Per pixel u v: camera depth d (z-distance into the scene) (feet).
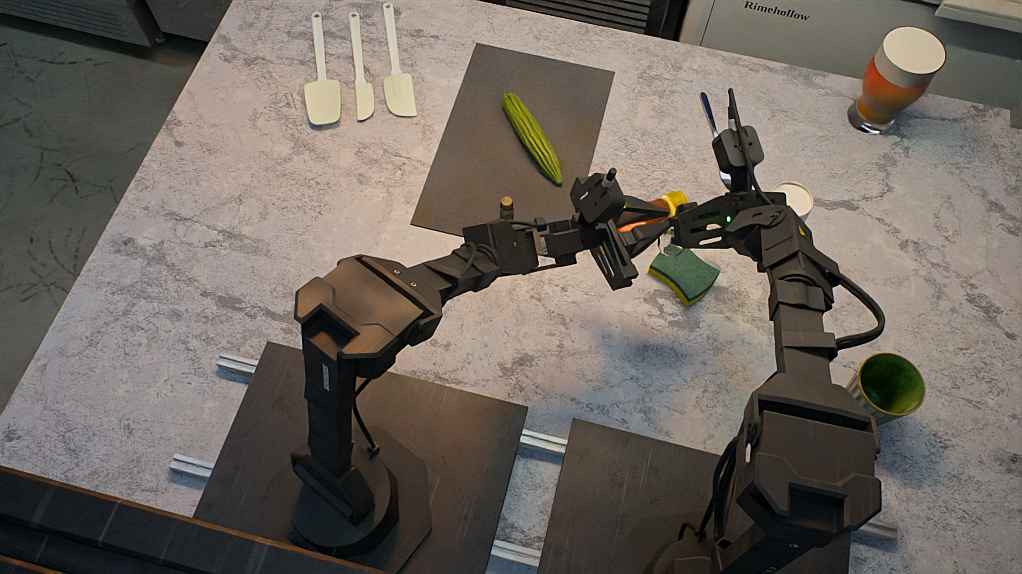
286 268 4.016
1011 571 3.446
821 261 2.729
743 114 4.489
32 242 6.975
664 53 4.673
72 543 0.845
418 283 2.496
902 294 4.016
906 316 3.964
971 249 4.137
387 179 4.258
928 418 3.737
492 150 4.338
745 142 3.025
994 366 3.857
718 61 4.654
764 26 5.266
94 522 0.826
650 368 3.820
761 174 4.316
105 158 7.371
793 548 2.220
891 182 4.309
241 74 4.547
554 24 4.754
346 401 2.472
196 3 6.982
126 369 3.769
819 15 5.077
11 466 3.562
